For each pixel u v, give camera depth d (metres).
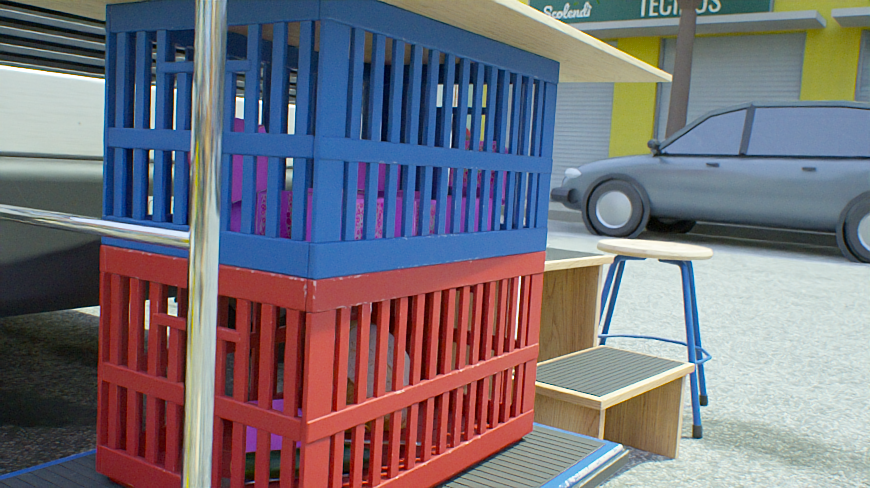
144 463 0.993
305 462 0.847
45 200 1.208
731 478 1.719
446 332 1.062
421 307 1.003
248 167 0.874
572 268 1.961
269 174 0.857
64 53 1.266
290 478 0.861
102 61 1.319
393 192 0.929
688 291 2.015
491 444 1.198
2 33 1.186
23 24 1.246
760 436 2.020
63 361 2.331
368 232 0.897
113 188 1.019
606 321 2.312
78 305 1.281
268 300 0.863
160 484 0.977
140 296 0.990
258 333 1.258
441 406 1.072
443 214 1.024
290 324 0.850
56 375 2.186
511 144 1.161
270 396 0.876
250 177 0.873
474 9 0.888
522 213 1.210
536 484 1.129
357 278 0.886
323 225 0.832
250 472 1.012
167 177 1.086
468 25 0.990
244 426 0.900
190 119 1.108
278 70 0.843
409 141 0.947
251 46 0.862
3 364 2.262
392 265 0.939
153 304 0.971
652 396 1.843
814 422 2.170
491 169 1.114
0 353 2.378
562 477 1.167
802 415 2.230
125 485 1.037
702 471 1.751
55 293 1.237
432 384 1.040
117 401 1.022
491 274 1.143
